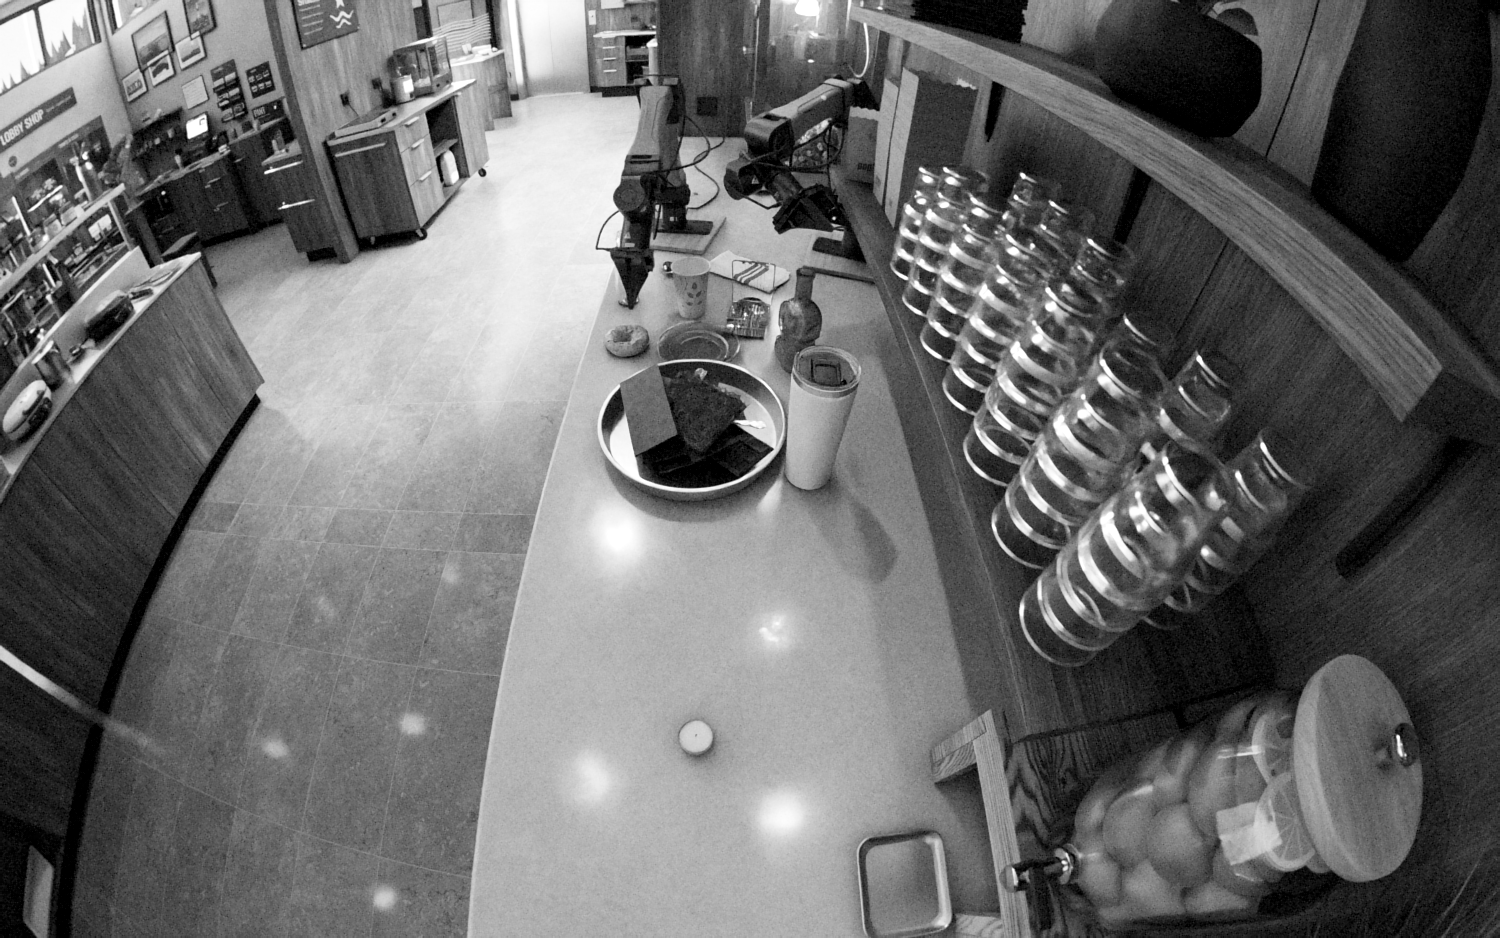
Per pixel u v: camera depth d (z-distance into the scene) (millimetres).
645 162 925
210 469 1878
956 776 529
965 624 690
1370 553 238
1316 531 297
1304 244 118
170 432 1557
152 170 3288
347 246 3120
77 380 1026
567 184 3942
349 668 1445
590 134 4945
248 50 2790
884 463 870
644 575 722
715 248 1317
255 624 1483
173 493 1582
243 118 3289
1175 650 342
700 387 837
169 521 1554
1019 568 391
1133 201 502
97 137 2308
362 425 2139
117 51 2058
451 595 1655
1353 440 259
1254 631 349
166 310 1455
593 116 5492
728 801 541
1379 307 91
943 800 542
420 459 2026
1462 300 143
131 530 1331
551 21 5676
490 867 468
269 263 3315
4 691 585
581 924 441
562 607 683
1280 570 334
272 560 1660
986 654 662
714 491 787
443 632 1568
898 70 1289
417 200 3089
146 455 1420
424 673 1472
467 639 1562
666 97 932
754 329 1086
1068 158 624
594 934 435
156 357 1436
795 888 480
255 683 1347
